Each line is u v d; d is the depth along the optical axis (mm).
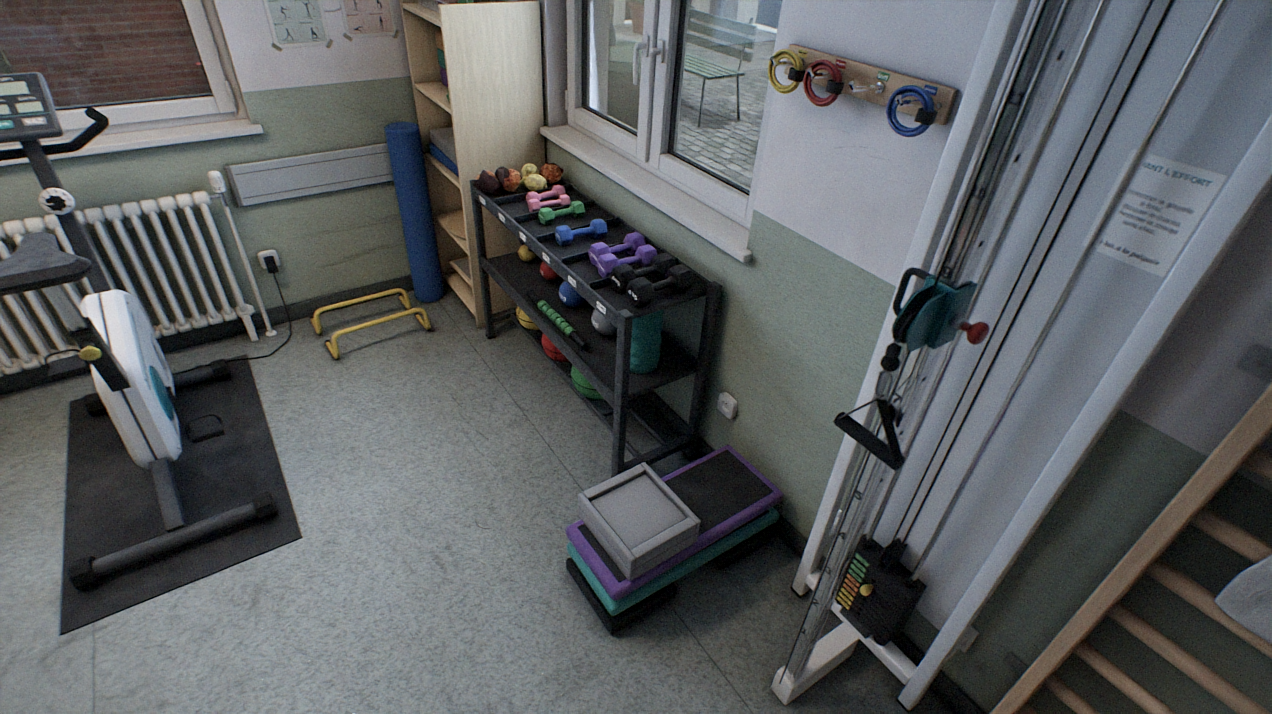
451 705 1745
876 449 1131
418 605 1977
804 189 1686
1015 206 1143
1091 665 1307
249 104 2598
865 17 1394
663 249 2272
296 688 1761
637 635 1932
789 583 2101
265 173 2746
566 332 2386
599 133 2596
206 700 1725
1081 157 1071
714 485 2096
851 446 1654
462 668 1827
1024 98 818
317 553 2108
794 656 1682
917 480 1575
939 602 1636
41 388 2686
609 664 1856
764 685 1828
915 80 1322
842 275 1666
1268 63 855
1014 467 1346
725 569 2132
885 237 1522
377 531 2189
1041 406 1257
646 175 2394
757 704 1785
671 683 1821
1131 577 1148
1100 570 1329
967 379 1375
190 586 1992
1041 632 1491
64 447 2428
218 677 1775
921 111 1263
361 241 3158
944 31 1263
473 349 3047
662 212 2265
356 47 2703
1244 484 1076
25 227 2334
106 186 2480
